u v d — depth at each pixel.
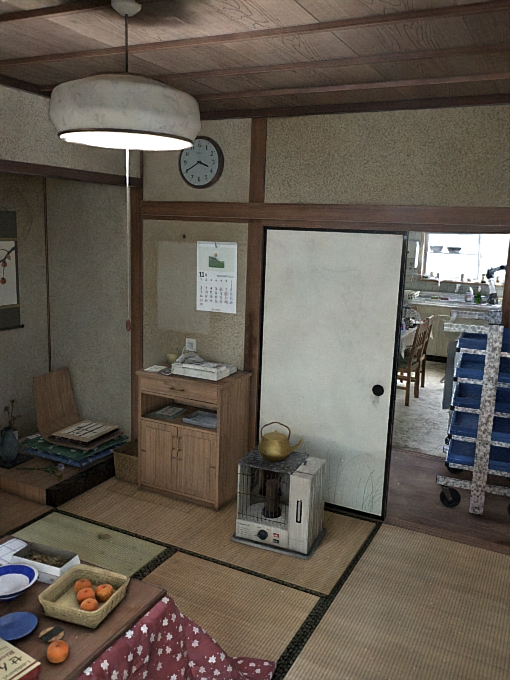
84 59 2.623
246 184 3.725
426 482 4.240
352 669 2.428
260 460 3.334
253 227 3.733
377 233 3.415
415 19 1.903
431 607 2.844
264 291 3.790
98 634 1.954
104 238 4.285
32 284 4.465
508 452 4.053
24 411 4.538
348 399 3.645
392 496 3.997
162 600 2.175
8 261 4.228
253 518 3.297
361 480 3.686
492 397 3.626
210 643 2.242
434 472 4.420
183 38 2.270
